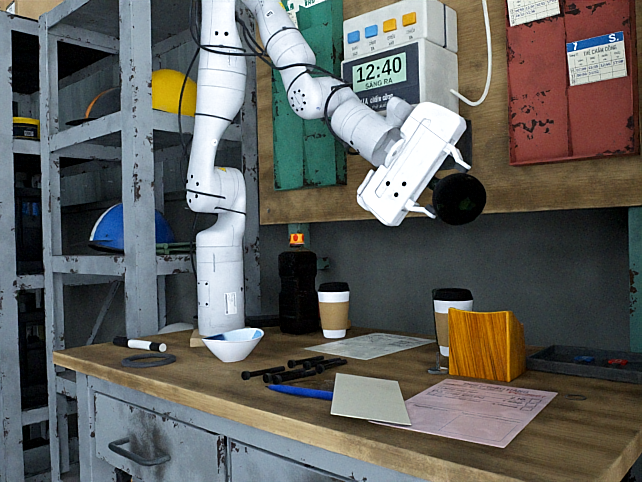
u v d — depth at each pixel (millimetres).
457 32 1083
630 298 908
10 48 1597
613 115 876
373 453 547
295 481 663
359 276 1436
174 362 926
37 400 1711
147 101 1241
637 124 866
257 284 1479
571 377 765
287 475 671
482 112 1053
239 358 922
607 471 460
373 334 1144
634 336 905
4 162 1584
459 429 569
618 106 869
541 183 983
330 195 1310
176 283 1982
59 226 1578
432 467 503
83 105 2674
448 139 839
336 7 1253
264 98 1452
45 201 1529
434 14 999
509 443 529
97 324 2104
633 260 904
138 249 1221
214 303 1075
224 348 891
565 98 912
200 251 1086
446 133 838
